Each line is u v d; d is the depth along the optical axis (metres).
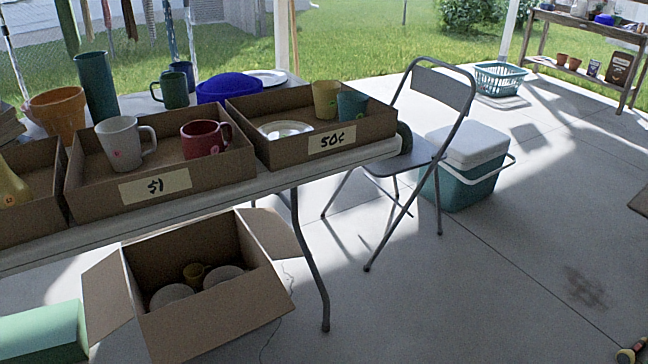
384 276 1.453
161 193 0.629
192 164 0.633
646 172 2.237
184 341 0.917
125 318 0.931
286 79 1.206
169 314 0.954
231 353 1.141
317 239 1.638
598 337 1.162
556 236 1.662
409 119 2.854
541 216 1.800
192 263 1.351
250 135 0.786
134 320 1.224
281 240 1.263
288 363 1.120
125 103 1.078
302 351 1.159
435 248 1.596
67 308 1.107
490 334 1.209
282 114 0.987
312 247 1.593
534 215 1.808
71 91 0.847
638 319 1.210
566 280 1.415
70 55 1.730
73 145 0.677
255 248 1.248
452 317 1.277
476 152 1.646
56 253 0.543
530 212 1.830
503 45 4.581
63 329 1.034
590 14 3.224
